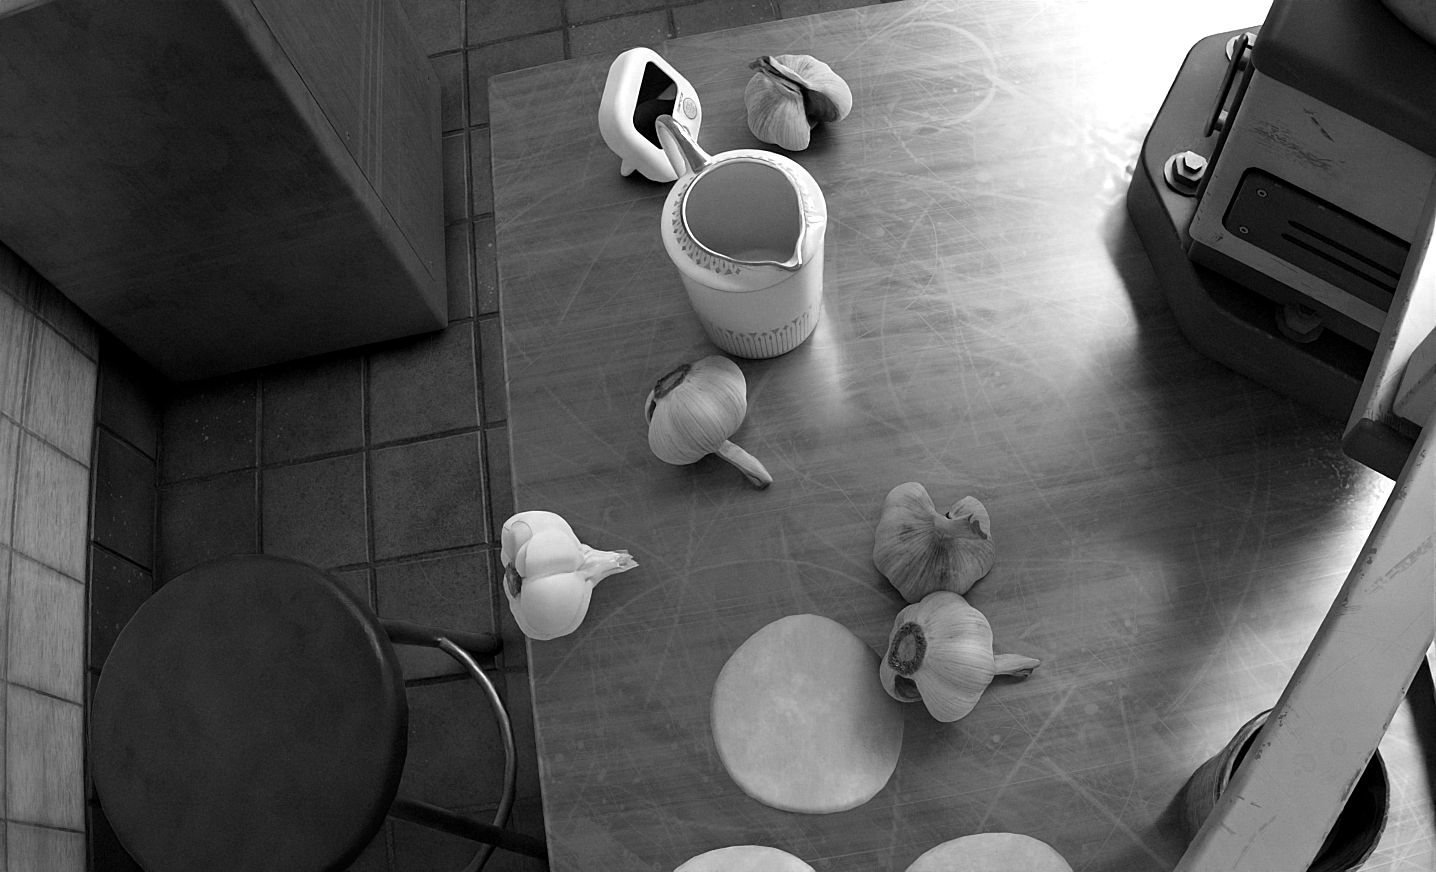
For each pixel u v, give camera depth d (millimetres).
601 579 567
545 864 1329
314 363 1599
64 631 1288
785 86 627
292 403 1581
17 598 1206
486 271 1619
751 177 578
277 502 1530
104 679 966
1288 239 490
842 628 563
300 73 1125
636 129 624
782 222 607
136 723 947
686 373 570
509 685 1410
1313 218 469
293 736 929
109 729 948
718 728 551
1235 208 495
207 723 939
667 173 643
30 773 1162
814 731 544
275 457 1554
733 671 560
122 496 1466
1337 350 538
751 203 598
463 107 1728
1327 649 245
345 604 967
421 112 1578
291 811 907
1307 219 472
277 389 1592
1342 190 448
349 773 915
